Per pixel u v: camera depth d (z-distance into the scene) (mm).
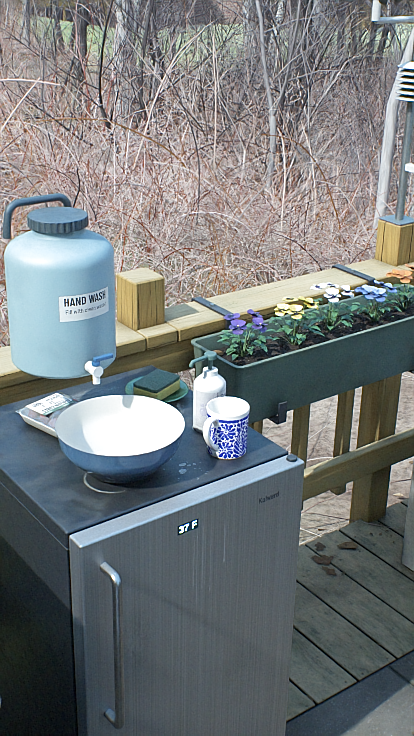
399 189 2778
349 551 3046
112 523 1659
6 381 2098
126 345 2260
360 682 2519
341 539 3105
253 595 1917
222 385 1926
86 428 1877
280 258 6846
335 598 2829
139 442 1887
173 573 1755
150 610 1753
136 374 2213
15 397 2144
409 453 3127
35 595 1824
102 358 1813
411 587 2886
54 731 1916
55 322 1779
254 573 1895
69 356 1812
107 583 1663
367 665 2574
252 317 2472
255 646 1980
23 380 2123
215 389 1916
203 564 1795
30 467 1824
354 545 3068
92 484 1774
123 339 2271
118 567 1666
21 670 1996
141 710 1836
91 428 1883
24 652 1954
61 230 1757
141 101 10308
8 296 1820
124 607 1709
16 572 1881
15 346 1845
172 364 2386
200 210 7508
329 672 2547
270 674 2046
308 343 2426
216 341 2391
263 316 2494
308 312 2553
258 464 1862
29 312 1783
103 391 2128
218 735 2011
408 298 2622
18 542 1832
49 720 1925
